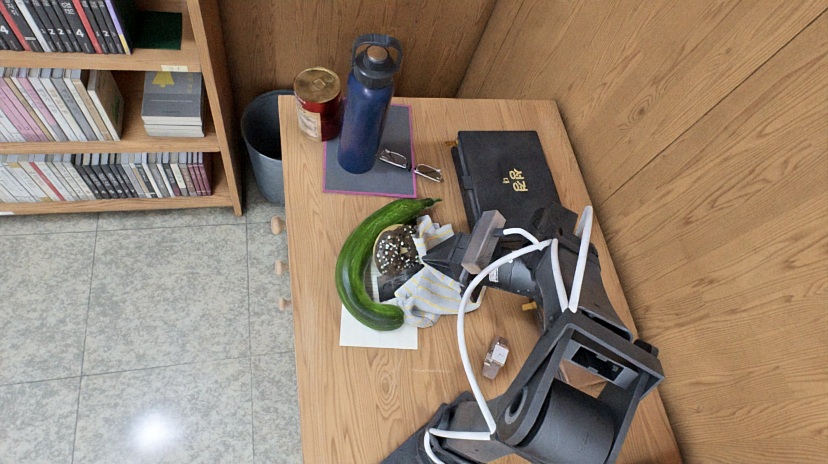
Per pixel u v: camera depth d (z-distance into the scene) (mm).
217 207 1640
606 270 935
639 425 813
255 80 1513
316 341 755
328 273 807
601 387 828
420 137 974
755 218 672
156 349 1409
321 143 915
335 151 909
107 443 1284
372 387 744
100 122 1163
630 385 383
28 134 1160
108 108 1158
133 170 1357
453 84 1686
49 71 1026
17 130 1140
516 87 1308
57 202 1427
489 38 1450
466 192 902
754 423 691
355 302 753
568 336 375
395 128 964
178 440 1324
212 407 1377
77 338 1376
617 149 936
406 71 1589
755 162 667
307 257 811
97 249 1493
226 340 1463
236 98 1570
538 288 651
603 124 972
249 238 1618
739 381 710
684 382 810
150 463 1287
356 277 764
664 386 854
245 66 1454
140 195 1475
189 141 1279
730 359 723
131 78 1322
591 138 1011
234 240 1604
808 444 619
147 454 1294
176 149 1269
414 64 1566
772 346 659
